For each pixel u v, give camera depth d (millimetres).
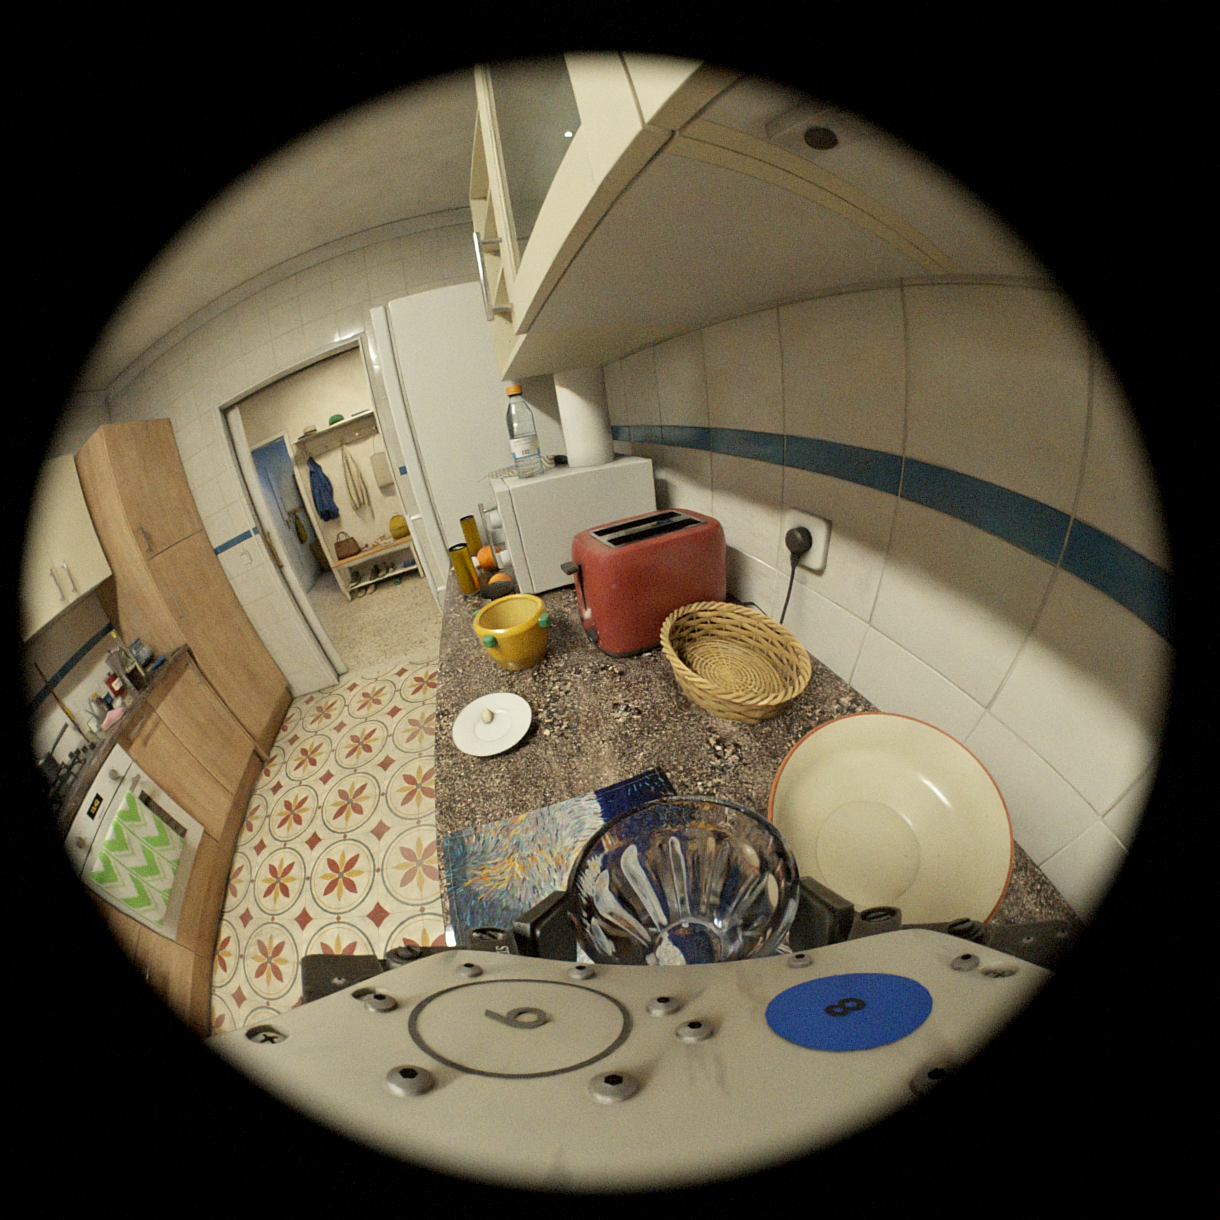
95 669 675
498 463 1132
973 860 181
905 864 235
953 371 187
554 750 466
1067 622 149
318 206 540
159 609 986
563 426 743
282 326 1035
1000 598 223
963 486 232
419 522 1901
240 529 1474
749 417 510
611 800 390
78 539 489
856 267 184
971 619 263
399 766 1544
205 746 1095
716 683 520
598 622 587
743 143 62
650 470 767
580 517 774
